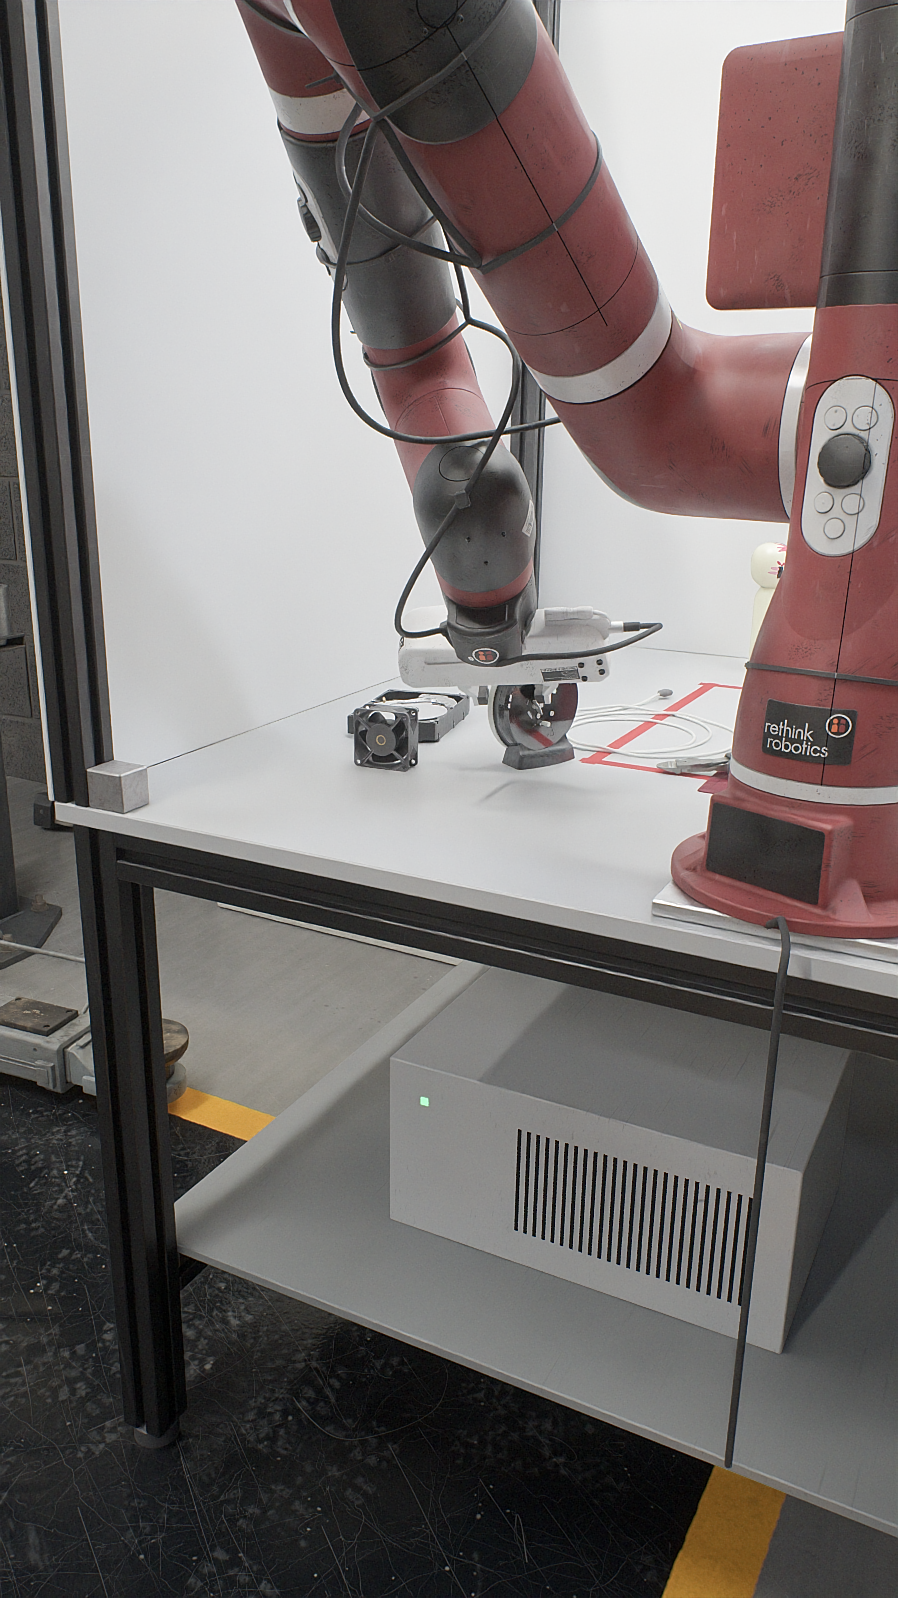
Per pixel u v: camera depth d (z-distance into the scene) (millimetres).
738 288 832
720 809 852
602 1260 1194
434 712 1339
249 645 1317
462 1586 1158
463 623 1023
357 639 1516
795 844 813
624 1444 1320
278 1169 1395
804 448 789
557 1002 1371
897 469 758
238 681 1309
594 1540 1207
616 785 1161
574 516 1847
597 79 1664
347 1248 1264
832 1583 1166
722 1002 849
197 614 1230
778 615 821
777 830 821
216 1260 1246
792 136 788
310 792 1127
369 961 2474
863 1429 1047
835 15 1514
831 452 761
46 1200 1714
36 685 3524
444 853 975
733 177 815
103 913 1130
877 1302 1198
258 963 2458
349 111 788
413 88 636
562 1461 1298
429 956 2478
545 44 662
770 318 1644
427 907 944
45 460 999
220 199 1165
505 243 724
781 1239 1095
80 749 1057
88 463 1011
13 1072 1966
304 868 977
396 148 661
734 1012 847
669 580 1806
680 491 910
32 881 2867
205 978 2390
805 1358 1125
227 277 1192
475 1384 1399
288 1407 1363
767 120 794
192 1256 1262
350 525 1461
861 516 765
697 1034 1305
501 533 953
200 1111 1936
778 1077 1222
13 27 890
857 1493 984
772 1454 1020
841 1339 1149
